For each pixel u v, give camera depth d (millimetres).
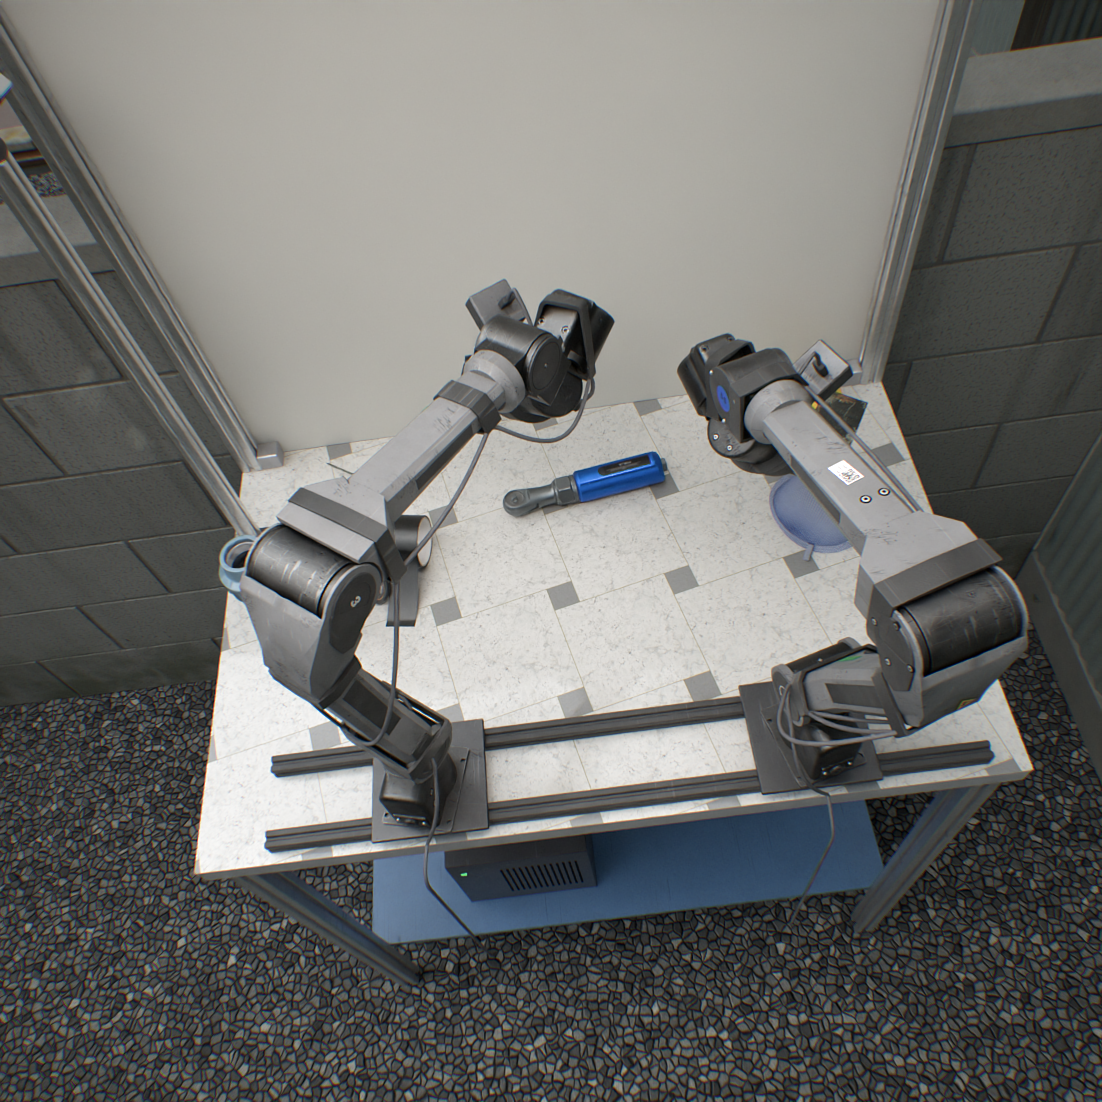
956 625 596
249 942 1855
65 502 1601
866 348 1243
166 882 1940
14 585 1796
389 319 1155
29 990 1851
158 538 1709
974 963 1695
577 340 842
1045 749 1892
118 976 1847
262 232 1035
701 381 858
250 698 1129
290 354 1189
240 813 1050
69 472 1537
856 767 976
